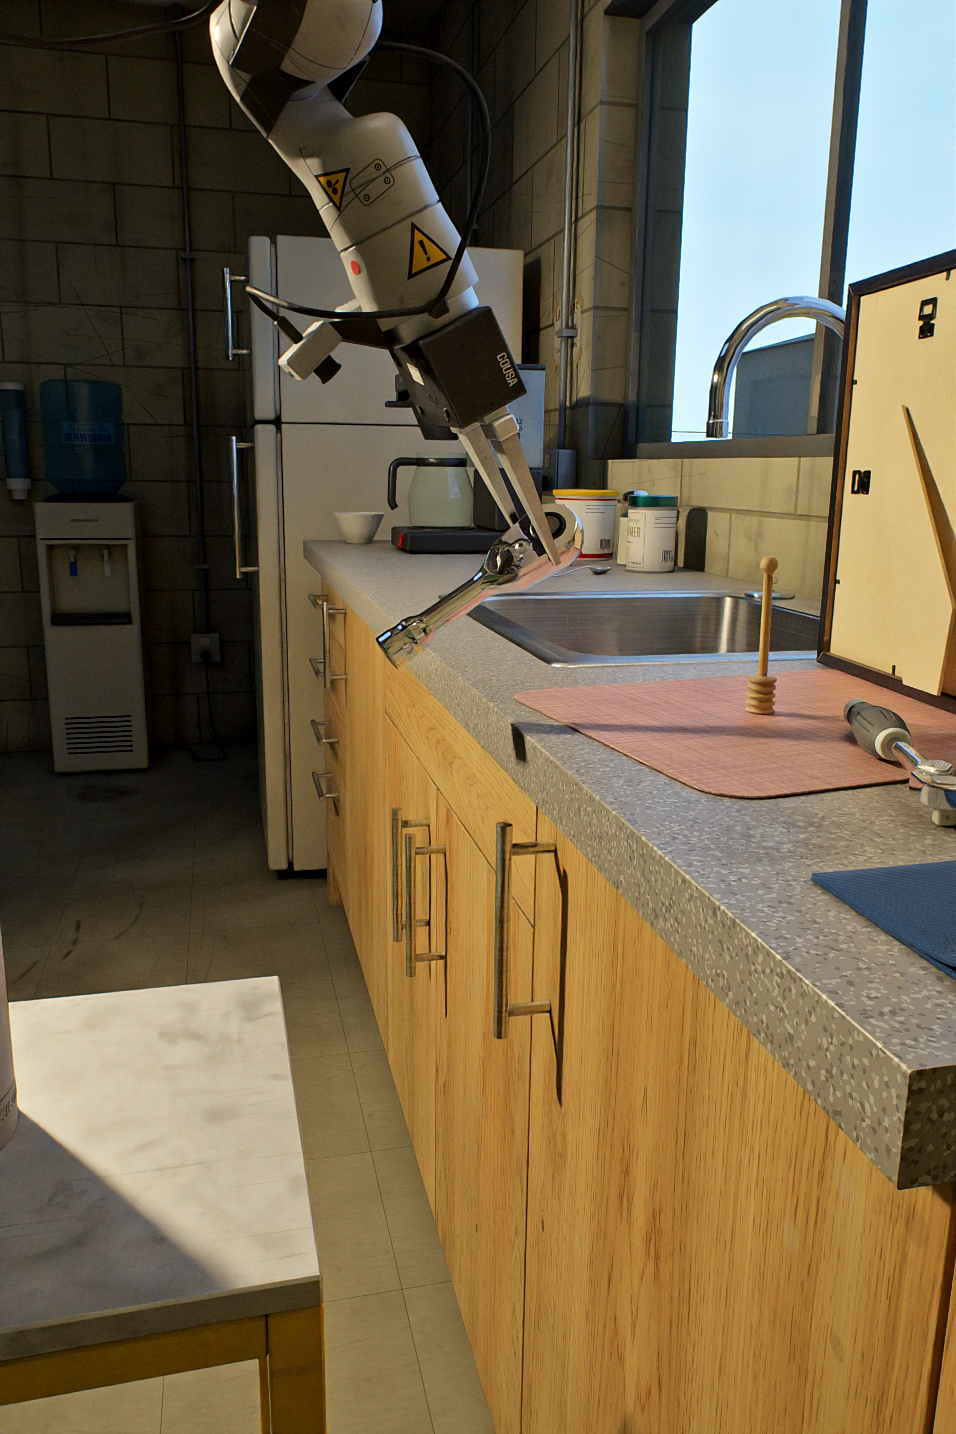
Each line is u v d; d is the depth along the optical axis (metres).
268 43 0.587
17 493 3.801
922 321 0.798
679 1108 0.578
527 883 0.858
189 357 3.915
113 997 0.727
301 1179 0.544
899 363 0.834
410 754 1.385
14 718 4.049
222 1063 0.648
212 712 4.219
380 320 0.665
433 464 2.148
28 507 3.899
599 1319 0.725
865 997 0.355
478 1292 1.106
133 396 3.900
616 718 0.740
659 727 0.716
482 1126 1.056
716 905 0.432
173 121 3.736
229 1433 1.222
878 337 0.863
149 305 3.846
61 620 3.641
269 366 2.530
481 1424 1.238
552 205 2.574
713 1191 0.540
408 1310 1.404
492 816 0.964
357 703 1.922
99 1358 0.462
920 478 0.792
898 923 0.405
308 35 0.580
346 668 2.073
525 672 0.912
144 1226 0.509
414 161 0.635
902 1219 0.385
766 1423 0.494
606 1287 0.708
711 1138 0.540
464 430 0.741
